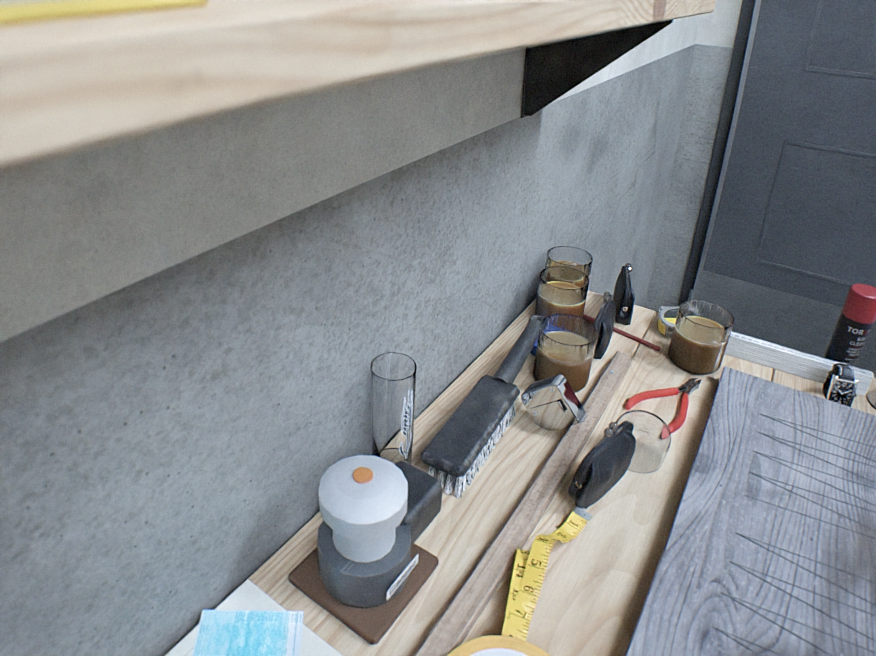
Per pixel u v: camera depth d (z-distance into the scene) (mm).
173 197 396
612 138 1269
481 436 669
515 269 962
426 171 657
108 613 432
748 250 1938
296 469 595
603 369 858
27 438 347
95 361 375
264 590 540
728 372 797
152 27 123
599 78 1093
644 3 428
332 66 169
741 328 2031
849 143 1654
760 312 1973
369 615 506
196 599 515
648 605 490
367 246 600
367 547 501
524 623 484
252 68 146
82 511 392
